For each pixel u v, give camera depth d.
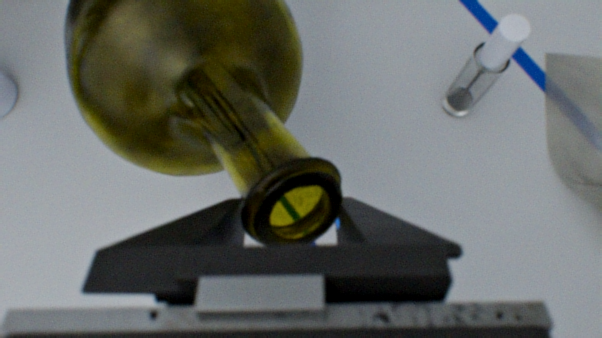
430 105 0.436
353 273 0.084
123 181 0.427
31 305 0.402
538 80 0.439
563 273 0.395
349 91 0.442
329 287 0.086
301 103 0.441
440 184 0.417
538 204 0.410
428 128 0.430
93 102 0.222
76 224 0.419
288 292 0.081
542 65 0.442
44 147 0.438
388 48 0.452
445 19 0.458
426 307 0.084
